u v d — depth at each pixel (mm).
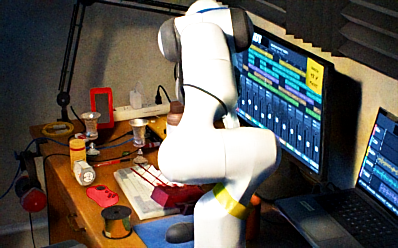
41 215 3226
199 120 1550
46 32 2973
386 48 1829
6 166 3092
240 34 1715
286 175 2261
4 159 3079
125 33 3103
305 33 2169
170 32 1720
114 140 2549
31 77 3010
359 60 1939
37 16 2938
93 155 2449
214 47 1611
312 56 1939
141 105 2756
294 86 2038
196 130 1541
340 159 2178
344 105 2116
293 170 2243
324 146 1953
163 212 2066
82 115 2427
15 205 3164
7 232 3173
